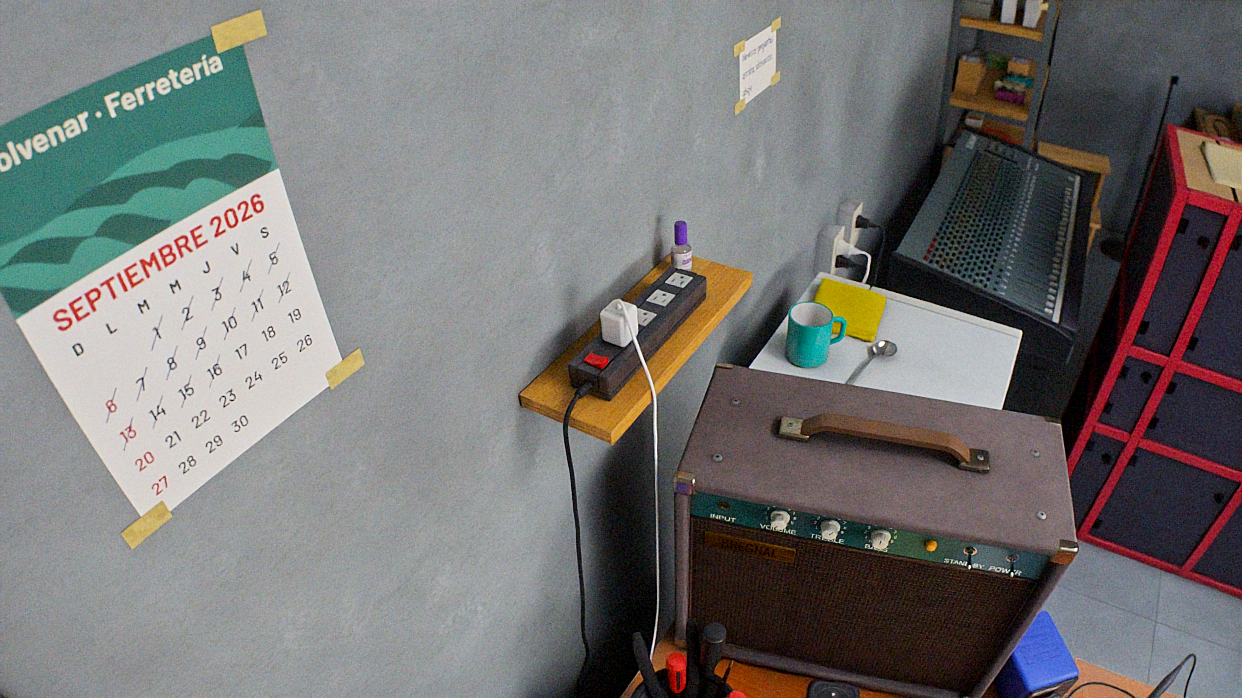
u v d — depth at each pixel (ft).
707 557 3.197
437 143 2.033
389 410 2.210
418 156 1.989
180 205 1.434
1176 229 4.630
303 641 2.156
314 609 2.163
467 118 2.099
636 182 3.032
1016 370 6.363
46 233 1.196
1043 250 6.729
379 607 2.441
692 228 3.624
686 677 3.143
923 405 3.047
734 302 3.211
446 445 2.504
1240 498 5.314
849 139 5.614
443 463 2.519
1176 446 5.533
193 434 1.630
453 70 1.986
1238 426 5.056
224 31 1.378
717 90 3.398
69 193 1.213
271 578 1.974
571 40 2.377
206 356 1.605
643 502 4.197
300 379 1.875
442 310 2.280
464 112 2.080
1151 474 5.830
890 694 3.394
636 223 3.138
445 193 2.127
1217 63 8.775
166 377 1.526
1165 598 5.974
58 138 1.159
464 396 2.508
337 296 1.903
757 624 3.414
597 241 2.921
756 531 2.958
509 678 3.463
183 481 1.637
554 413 2.710
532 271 2.618
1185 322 4.936
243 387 1.722
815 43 4.348
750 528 2.969
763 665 3.556
